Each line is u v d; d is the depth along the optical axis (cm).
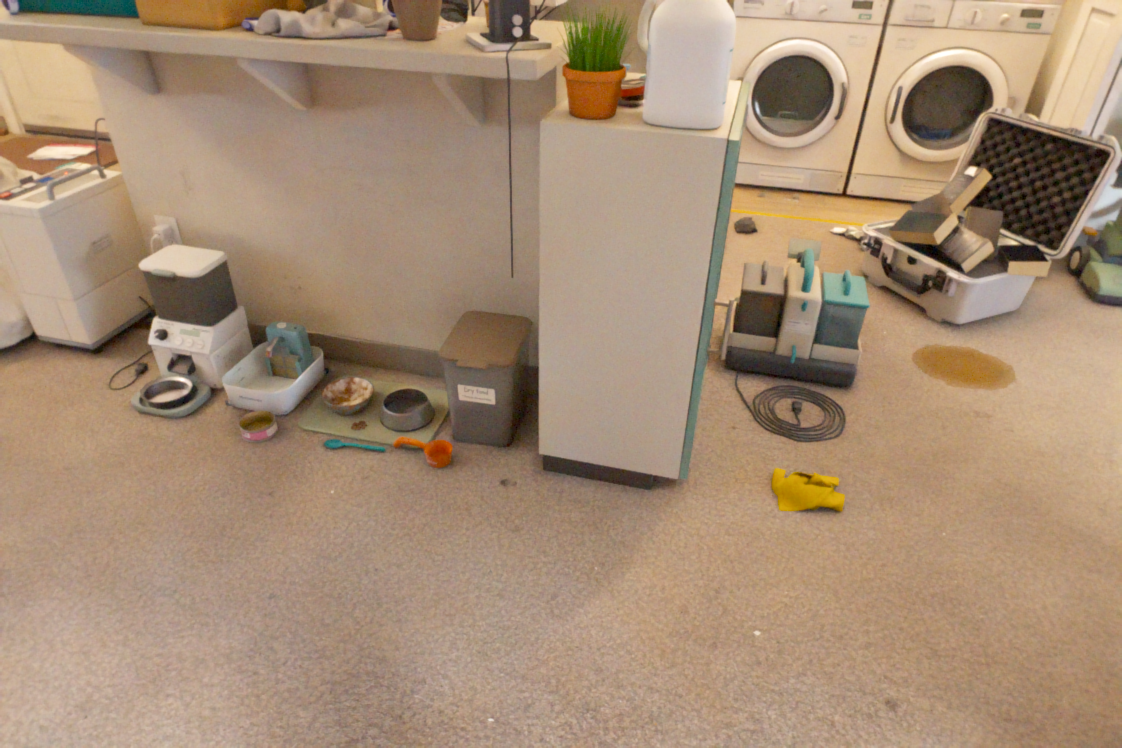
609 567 150.8
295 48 136.7
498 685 128.2
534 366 197.9
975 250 227.0
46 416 189.6
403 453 179.8
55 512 161.1
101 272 208.9
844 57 304.9
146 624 137.3
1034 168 242.0
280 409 189.6
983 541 158.7
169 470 173.1
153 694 125.6
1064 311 247.4
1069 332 235.5
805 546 156.6
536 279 183.5
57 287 200.4
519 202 173.5
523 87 158.7
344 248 193.4
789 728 122.5
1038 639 138.1
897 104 301.0
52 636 134.8
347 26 141.7
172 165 193.3
